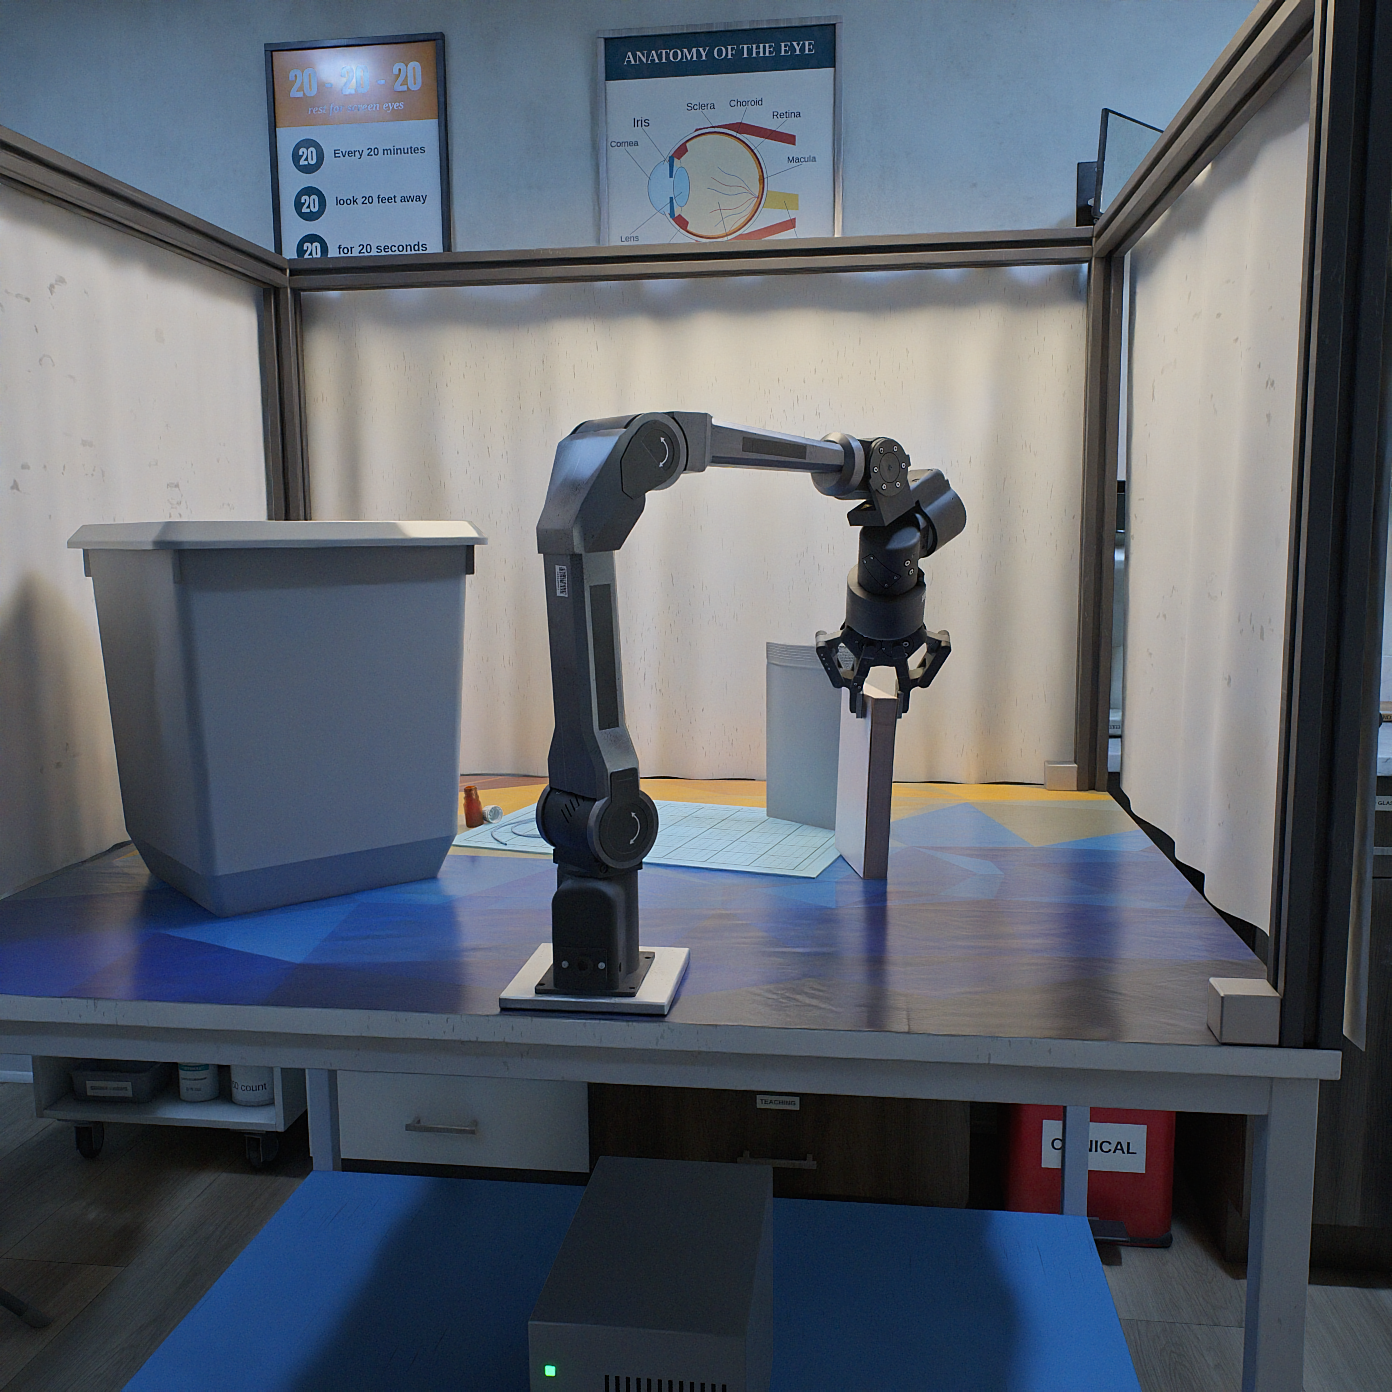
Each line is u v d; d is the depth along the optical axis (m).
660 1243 1.327
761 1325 1.344
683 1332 1.179
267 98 2.507
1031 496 1.769
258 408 1.835
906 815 1.616
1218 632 1.260
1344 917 0.866
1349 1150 1.984
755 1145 2.115
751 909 1.219
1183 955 1.076
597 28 2.422
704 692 1.851
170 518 1.622
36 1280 2.090
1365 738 0.863
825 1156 2.101
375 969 1.061
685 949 1.072
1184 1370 1.839
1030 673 1.798
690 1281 1.259
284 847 1.219
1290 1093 0.896
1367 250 0.811
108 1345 1.920
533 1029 0.955
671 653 1.866
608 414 1.829
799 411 1.784
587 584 0.950
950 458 1.775
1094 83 2.317
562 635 0.968
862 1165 2.095
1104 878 1.316
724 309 1.784
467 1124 2.269
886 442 1.136
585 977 0.966
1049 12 2.312
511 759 1.925
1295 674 0.859
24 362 1.327
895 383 1.769
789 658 1.527
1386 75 0.797
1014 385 1.752
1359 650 0.843
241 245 1.673
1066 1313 1.599
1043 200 2.354
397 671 1.267
